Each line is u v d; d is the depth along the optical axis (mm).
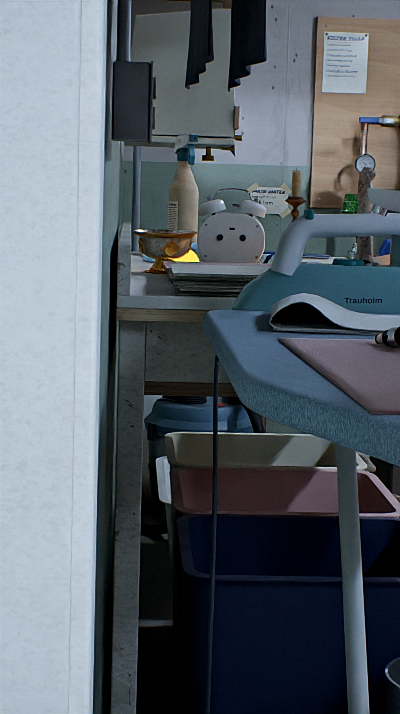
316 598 1990
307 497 2751
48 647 630
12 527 622
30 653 630
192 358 1898
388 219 1738
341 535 1423
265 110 4509
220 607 1985
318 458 3151
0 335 611
